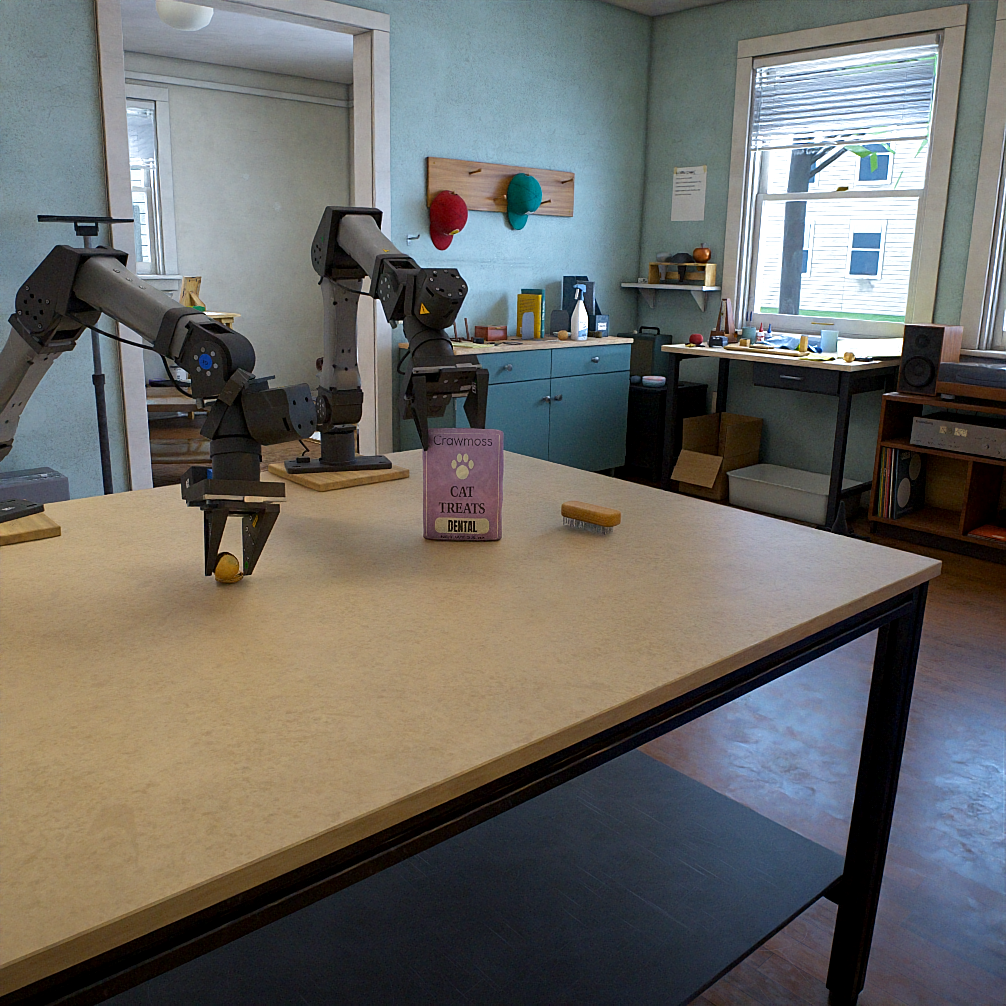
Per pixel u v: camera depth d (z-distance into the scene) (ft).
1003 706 7.927
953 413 12.684
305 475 5.245
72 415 10.678
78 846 1.989
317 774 2.301
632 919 4.191
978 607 10.277
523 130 14.500
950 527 12.425
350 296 5.080
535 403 13.900
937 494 13.439
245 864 1.950
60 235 10.188
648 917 4.205
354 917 4.172
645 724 2.904
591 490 5.222
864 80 13.375
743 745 7.248
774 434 15.544
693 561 4.009
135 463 11.253
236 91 20.863
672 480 16.094
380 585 3.648
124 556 3.934
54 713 2.571
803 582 3.765
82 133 10.122
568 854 4.657
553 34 14.522
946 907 5.387
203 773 2.292
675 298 16.599
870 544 4.297
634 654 3.047
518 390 13.602
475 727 2.552
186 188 20.606
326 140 22.743
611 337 15.219
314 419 3.596
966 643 9.276
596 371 14.701
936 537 12.406
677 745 7.237
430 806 2.274
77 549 4.014
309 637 3.135
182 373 20.644
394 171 13.026
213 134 20.771
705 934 4.098
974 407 11.642
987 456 11.796
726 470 14.732
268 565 3.858
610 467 15.422
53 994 1.772
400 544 4.175
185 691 2.725
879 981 4.813
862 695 8.119
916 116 12.895
